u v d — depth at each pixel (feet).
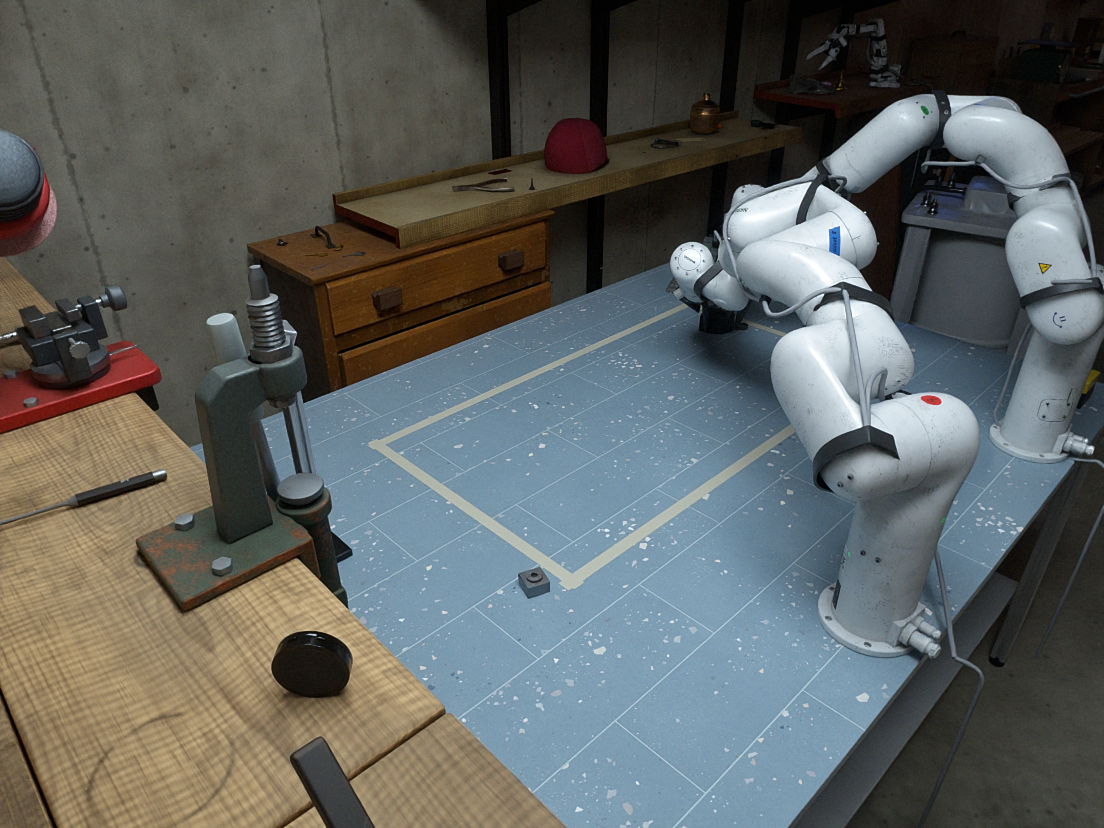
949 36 12.568
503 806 1.318
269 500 2.004
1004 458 4.171
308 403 4.721
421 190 6.691
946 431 2.561
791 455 4.209
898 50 12.177
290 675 1.479
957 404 2.635
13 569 1.830
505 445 4.309
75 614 1.705
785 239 3.202
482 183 6.790
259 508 1.871
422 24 6.476
